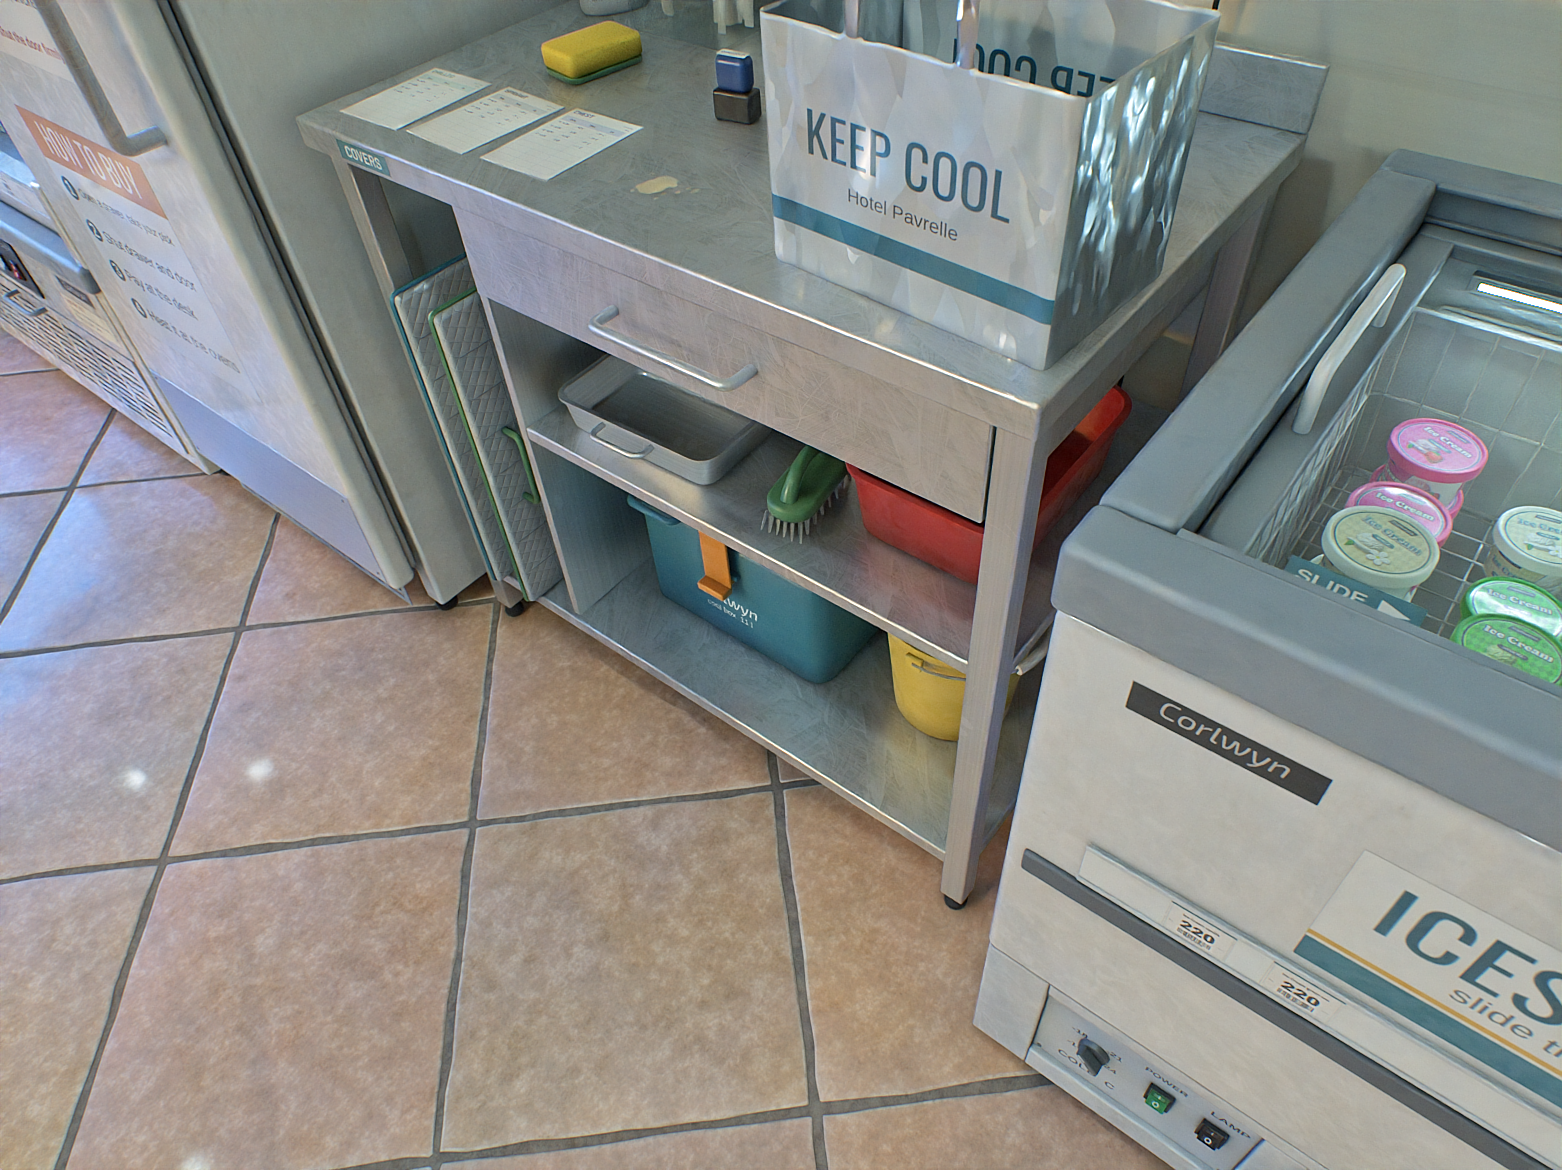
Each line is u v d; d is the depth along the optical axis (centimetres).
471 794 156.6
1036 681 149.2
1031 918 98.3
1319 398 75.0
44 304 202.9
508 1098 126.5
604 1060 129.0
